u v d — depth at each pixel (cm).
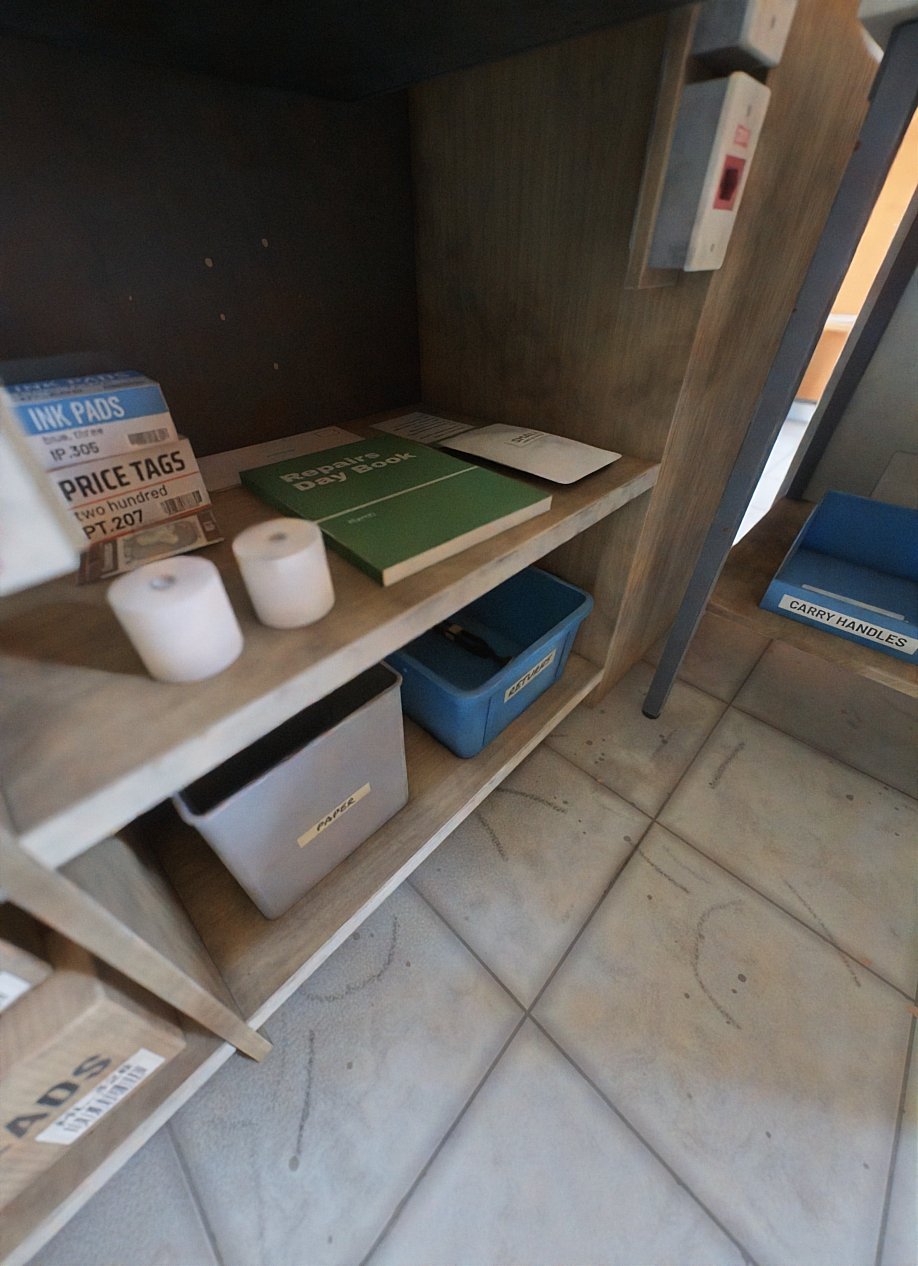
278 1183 43.4
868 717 86.1
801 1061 49.8
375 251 64.6
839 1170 43.9
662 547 74.5
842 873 64.7
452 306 68.6
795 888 63.2
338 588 36.9
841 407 87.3
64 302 45.2
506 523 44.0
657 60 42.0
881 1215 41.8
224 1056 43.2
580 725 84.9
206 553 41.3
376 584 37.4
